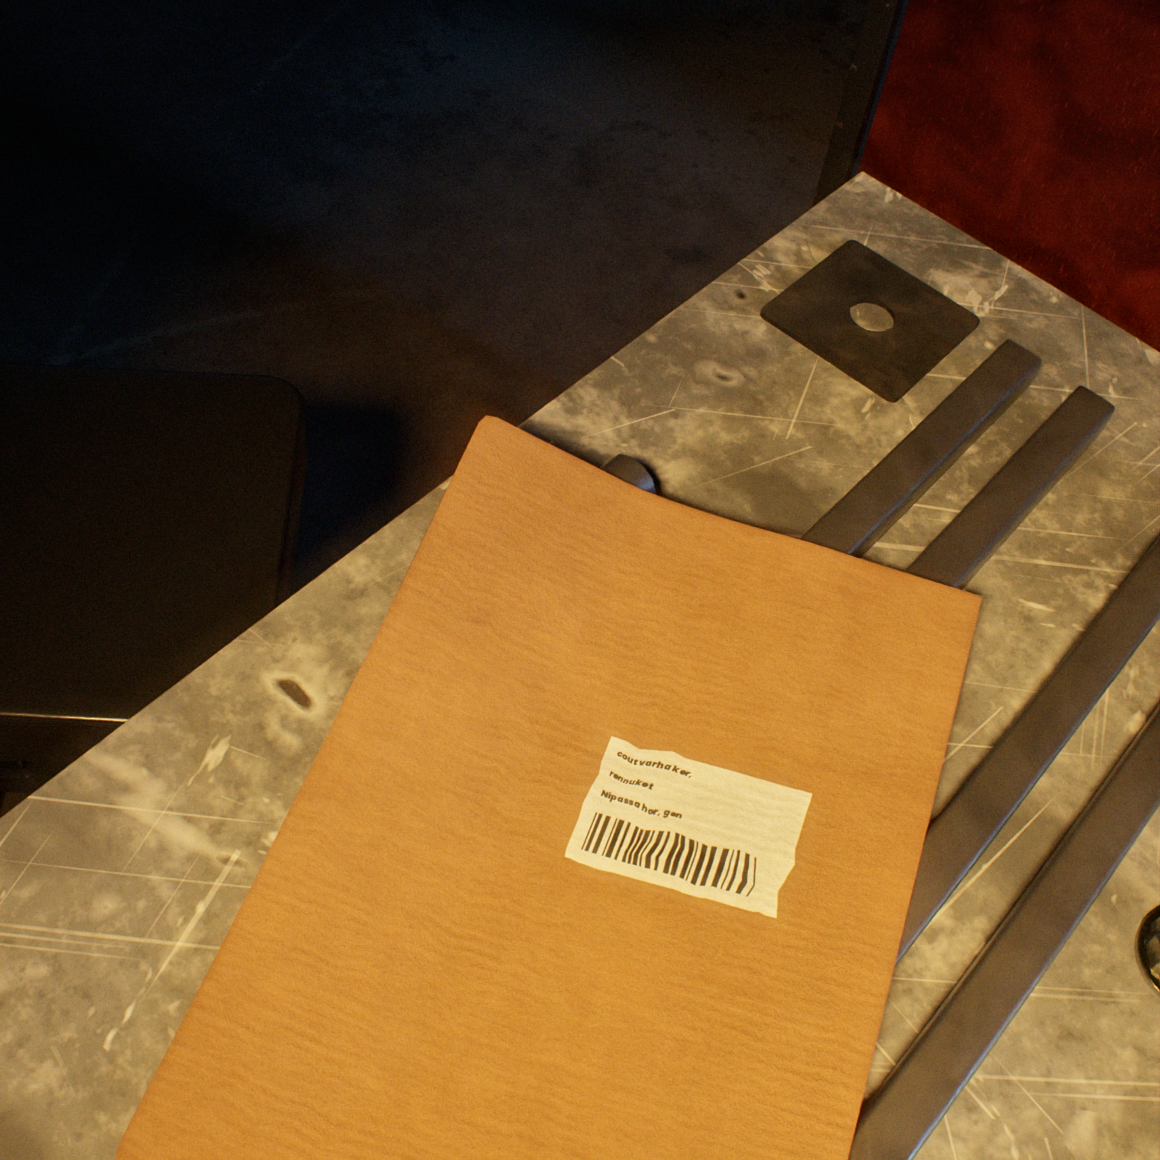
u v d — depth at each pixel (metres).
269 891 0.441
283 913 0.437
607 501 0.526
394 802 0.460
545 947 0.437
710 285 0.647
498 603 0.494
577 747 0.482
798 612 0.508
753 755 0.478
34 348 1.643
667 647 0.503
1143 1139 0.424
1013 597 0.552
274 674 0.497
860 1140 0.398
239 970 0.426
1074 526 0.579
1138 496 0.593
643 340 0.620
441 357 1.699
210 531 0.953
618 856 0.458
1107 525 0.581
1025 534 0.573
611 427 0.586
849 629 0.505
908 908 0.445
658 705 0.491
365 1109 0.404
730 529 0.527
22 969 0.422
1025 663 0.533
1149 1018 0.449
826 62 2.185
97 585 0.914
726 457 0.582
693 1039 0.411
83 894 0.440
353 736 0.465
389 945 0.436
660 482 0.570
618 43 2.157
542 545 0.509
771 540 0.524
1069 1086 0.433
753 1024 0.414
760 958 0.429
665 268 1.840
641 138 2.010
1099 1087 0.434
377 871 0.449
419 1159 0.394
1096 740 0.515
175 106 1.953
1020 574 0.560
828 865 0.451
